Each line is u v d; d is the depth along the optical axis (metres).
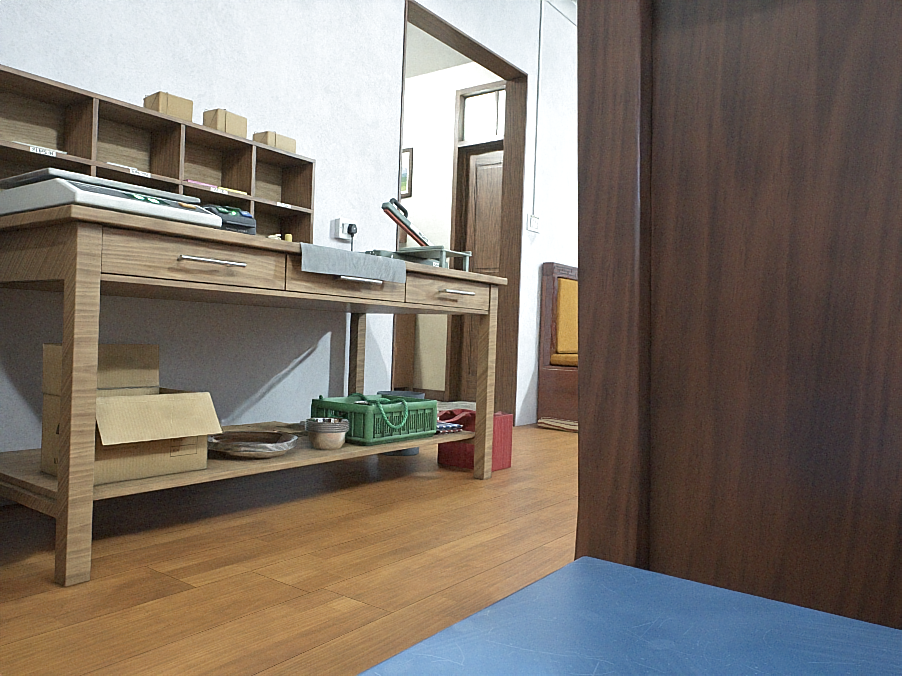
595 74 0.508
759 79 0.464
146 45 2.283
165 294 1.949
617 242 0.507
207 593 1.382
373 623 1.267
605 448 0.524
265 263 1.763
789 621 0.340
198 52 2.436
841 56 0.435
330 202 2.961
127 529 1.796
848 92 0.434
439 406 5.289
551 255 4.546
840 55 0.436
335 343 3.011
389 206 2.476
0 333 1.964
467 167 5.723
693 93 0.490
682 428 0.511
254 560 1.590
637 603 0.357
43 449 1.650
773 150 0.462
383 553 1.676
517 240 4.232
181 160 2.058
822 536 0.461
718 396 0.494
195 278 1.605
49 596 1.337
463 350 5.713
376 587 1.448
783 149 0.458
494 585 1.486
